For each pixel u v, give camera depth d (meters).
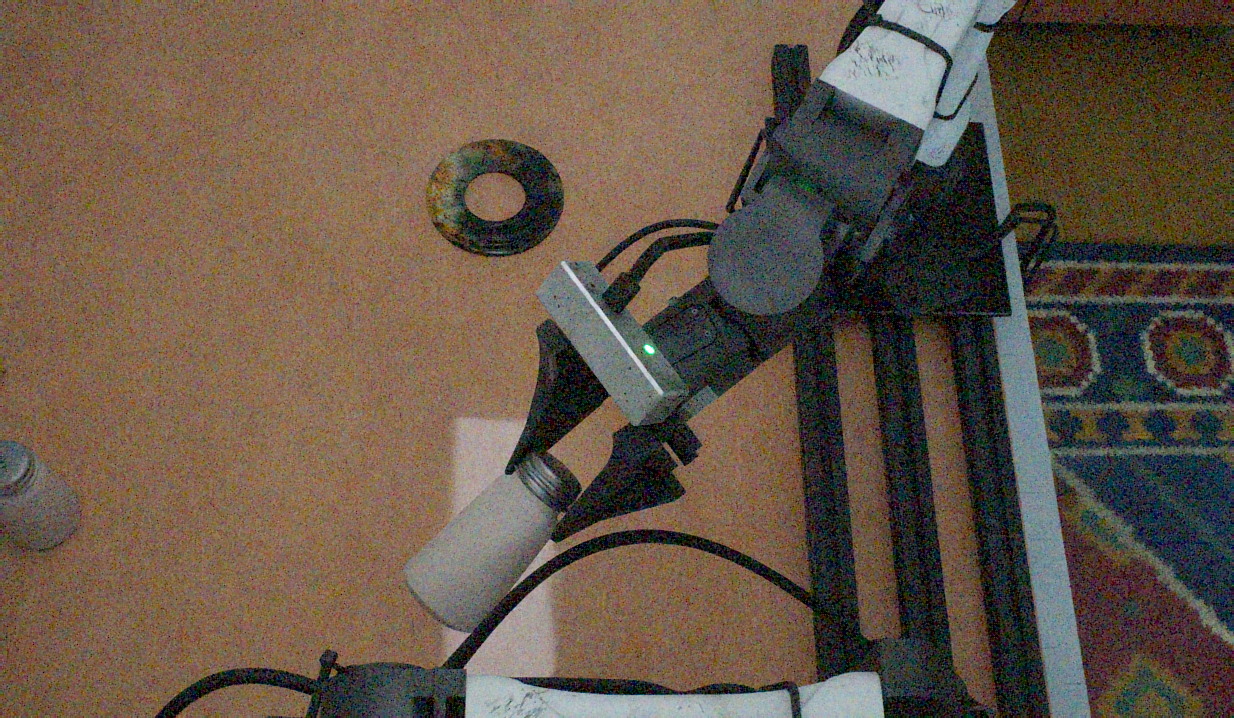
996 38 2.423
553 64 1.395
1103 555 2.018
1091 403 2.122
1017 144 2.329
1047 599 1.186
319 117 1.352
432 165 1.336
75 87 1.351
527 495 0.846
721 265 0.742
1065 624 1.178
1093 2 2.306
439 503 1.190
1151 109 2.375
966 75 1.054
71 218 1.289
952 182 1.193
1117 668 1.948
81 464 1.187
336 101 1.361
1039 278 2.214
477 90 1.376
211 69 1.369
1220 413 2.128
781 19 1.435
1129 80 2.399
